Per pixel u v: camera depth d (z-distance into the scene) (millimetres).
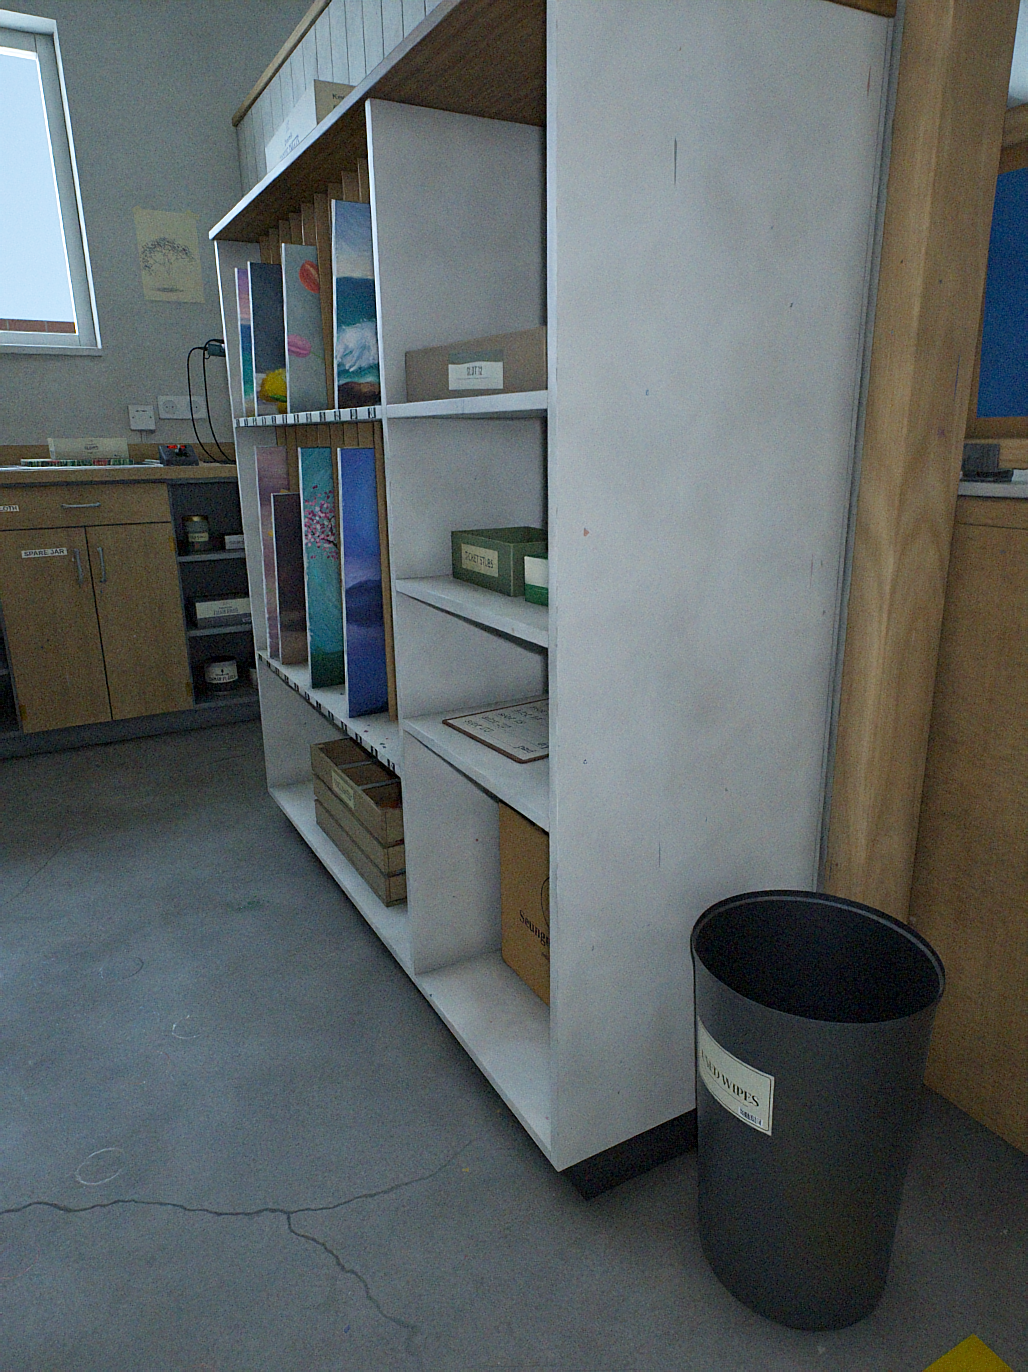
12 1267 1122
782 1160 964
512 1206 1192
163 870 2129
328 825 2041
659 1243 1136
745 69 909
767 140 941
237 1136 1319
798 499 1080
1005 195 1086
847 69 970
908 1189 1212
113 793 2596
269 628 2148
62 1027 1570
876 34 978
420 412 1180
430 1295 1073
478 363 1088
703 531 1020
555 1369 988
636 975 1132
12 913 1949
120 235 3189
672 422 965
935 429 1065
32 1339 1033
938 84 951
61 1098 1402
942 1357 997
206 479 2954
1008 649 1085
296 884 2051
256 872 2111
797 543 1096
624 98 853
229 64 3233
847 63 968
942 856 1208
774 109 937
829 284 1026
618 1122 1178
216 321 3399
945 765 1183
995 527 1077
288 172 1506
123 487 2823
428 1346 1014
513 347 1022
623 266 893
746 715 1121
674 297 930
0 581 2720
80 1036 1545
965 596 1124
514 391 1034
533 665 1504
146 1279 1101
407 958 1580
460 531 1339
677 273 925
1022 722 1083
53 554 2772
